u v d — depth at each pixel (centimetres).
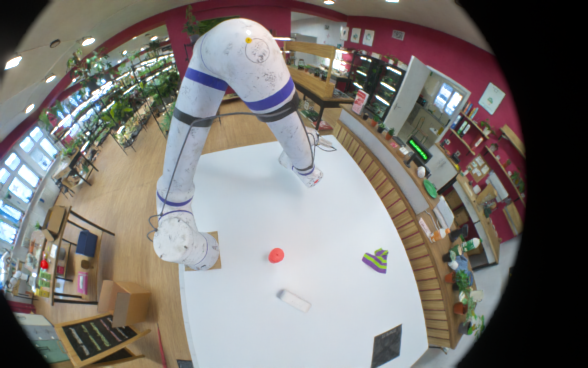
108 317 59.7
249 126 281.8
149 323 85.6
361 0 74.2
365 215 68.7
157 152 256.8
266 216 74.4
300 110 276.0
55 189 196.8
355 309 40.2
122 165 246.6
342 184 83.0
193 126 31.6
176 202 46.3
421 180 53.6
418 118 271.5
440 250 38.2
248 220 73.6
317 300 46.9
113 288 81.6
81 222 158.8
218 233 70.0
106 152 297.9
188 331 39.5
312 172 57.2
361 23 155.2
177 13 143.5
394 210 78.1
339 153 100.2
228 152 106.3
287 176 89.5
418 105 250.4
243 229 70.8
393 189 78.7
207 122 33.9
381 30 124.0
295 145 37.7
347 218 69.3
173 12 138.2
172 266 131.6
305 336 37.0
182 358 64.9
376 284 44.8
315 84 171.0
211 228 71.7
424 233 49.6
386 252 50.6
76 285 84.1
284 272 56.8
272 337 38.4
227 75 18.4
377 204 71.7
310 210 74.5
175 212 47.7
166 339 77.1
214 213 77.0
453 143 87.7
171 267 130.8
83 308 65.5
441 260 34.1
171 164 38.2
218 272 58.1
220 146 248.1
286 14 194.7
